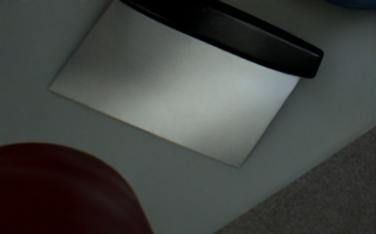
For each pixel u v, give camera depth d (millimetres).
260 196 444
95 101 432
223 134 446
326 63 487
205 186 435
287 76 462
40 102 423
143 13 443
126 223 90
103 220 81
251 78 456
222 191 437
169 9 441
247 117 451
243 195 440
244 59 457
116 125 432
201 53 452
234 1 482
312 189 1188
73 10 449
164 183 429
